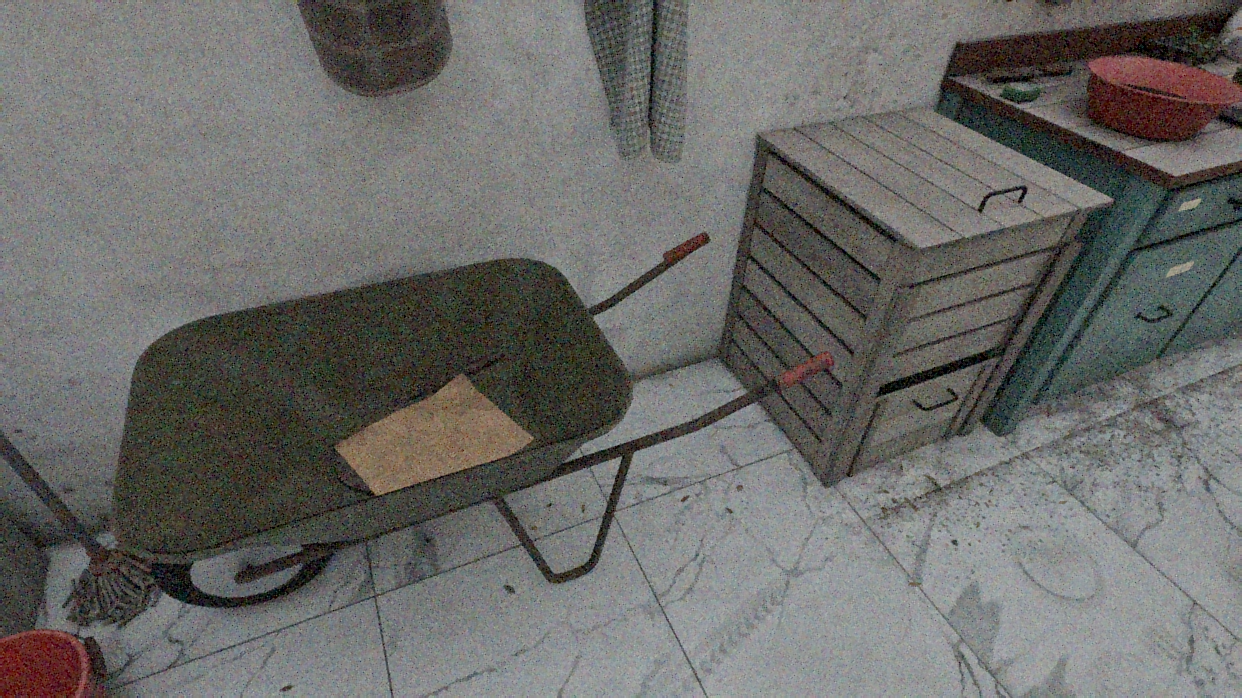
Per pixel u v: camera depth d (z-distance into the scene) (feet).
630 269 5.835
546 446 3.663
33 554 4.838
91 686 3.761
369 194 4.445
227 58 3.640
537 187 4.938
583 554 5.248
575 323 4.650
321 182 4.264
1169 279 5.581
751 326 6.340
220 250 4.267
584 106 4.686
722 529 5.476
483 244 5.053
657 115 4.483
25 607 4.590
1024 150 5.517
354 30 3.492
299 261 4.533
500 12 4.070
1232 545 5.546
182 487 3.573
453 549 5.238
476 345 5.144
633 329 6.329
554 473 4.314
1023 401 6.072
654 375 6.919
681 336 6.682
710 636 4.778
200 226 4.126
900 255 4.353
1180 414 6.734
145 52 3.474
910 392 5.437
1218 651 4.838
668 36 4.174
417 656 4.590
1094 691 4.584
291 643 4.626
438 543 5.274
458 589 4.981
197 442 3.869
